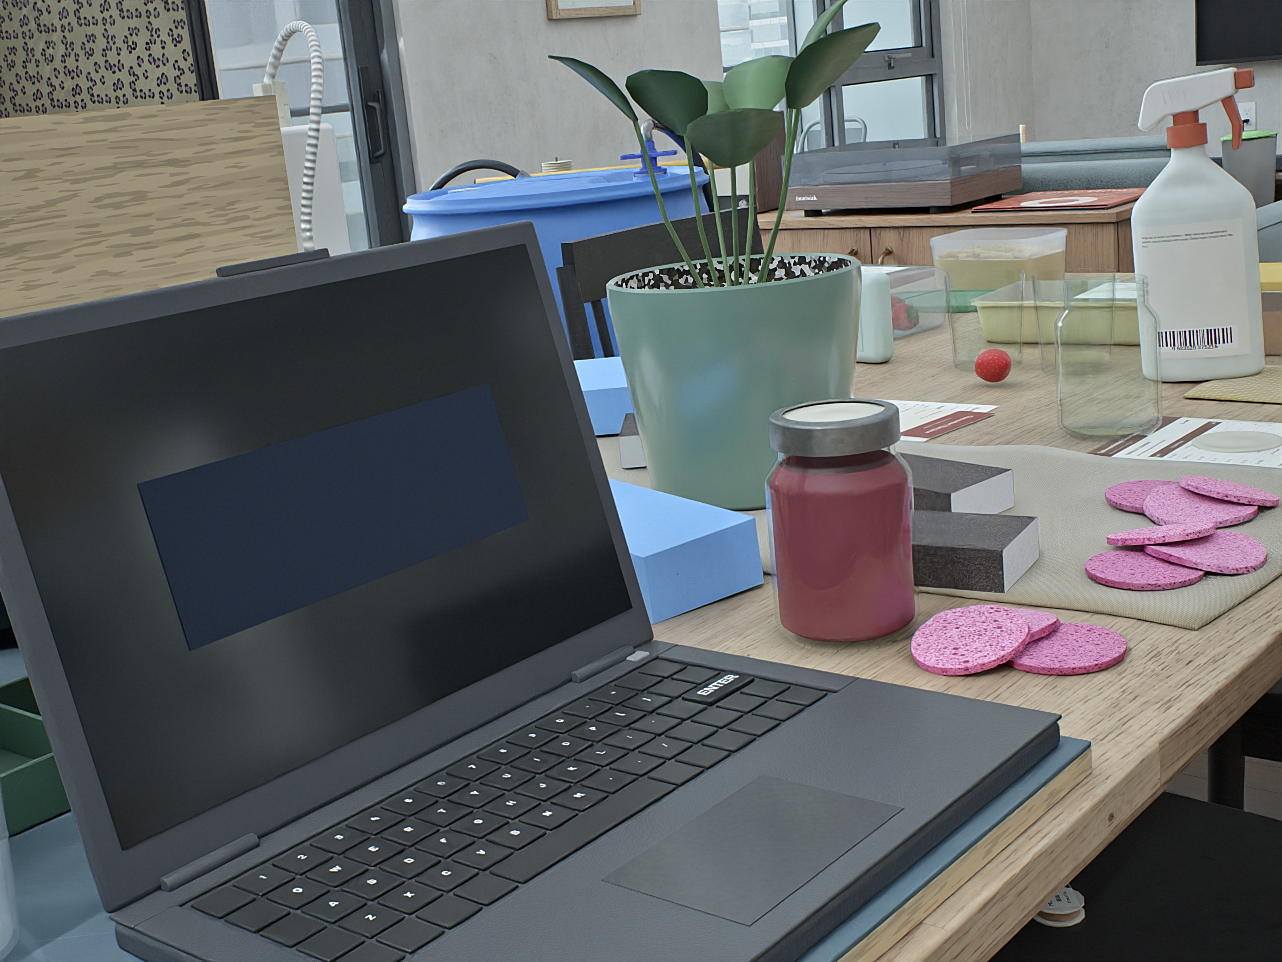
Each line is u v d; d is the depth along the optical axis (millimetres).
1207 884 1204
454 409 782
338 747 704
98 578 636
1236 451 1234
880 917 594
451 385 784
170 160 791
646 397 1199
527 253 835
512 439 807
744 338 1143
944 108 6865
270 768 678
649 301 1159
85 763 621
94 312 653
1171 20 6883
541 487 816
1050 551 1033
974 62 6917
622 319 1191
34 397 628
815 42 1065
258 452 698
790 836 628
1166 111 1450
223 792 660
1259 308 1459
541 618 802
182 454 671
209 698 663
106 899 619
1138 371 1560
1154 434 1314
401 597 742
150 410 664
